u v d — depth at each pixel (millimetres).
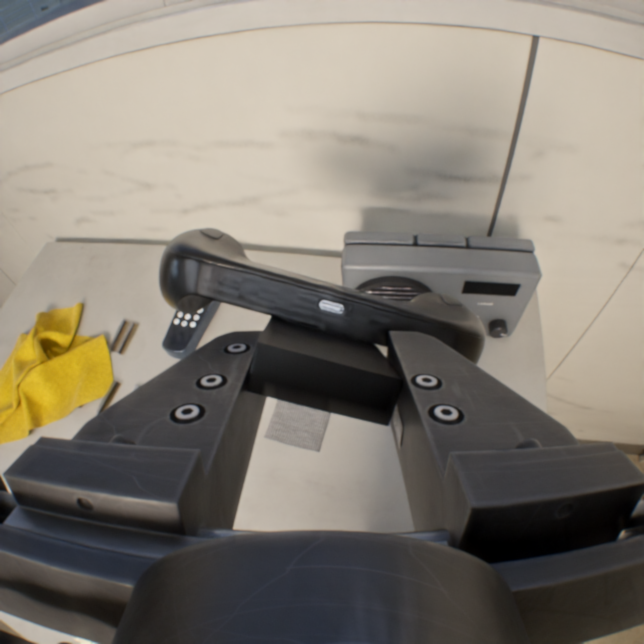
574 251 463
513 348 441
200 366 107
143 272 591
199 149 480
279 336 115
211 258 139
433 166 426
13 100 440
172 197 566
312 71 362
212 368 106
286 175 490
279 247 613
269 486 390
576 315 564
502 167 399
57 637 305
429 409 85
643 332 544
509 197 430
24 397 452
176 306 148
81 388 472
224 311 525
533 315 462
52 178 575
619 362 630
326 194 502
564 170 375
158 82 400
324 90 378
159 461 59
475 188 434
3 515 60
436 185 447
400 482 376
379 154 431
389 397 105
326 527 360
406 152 420
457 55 310
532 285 363
